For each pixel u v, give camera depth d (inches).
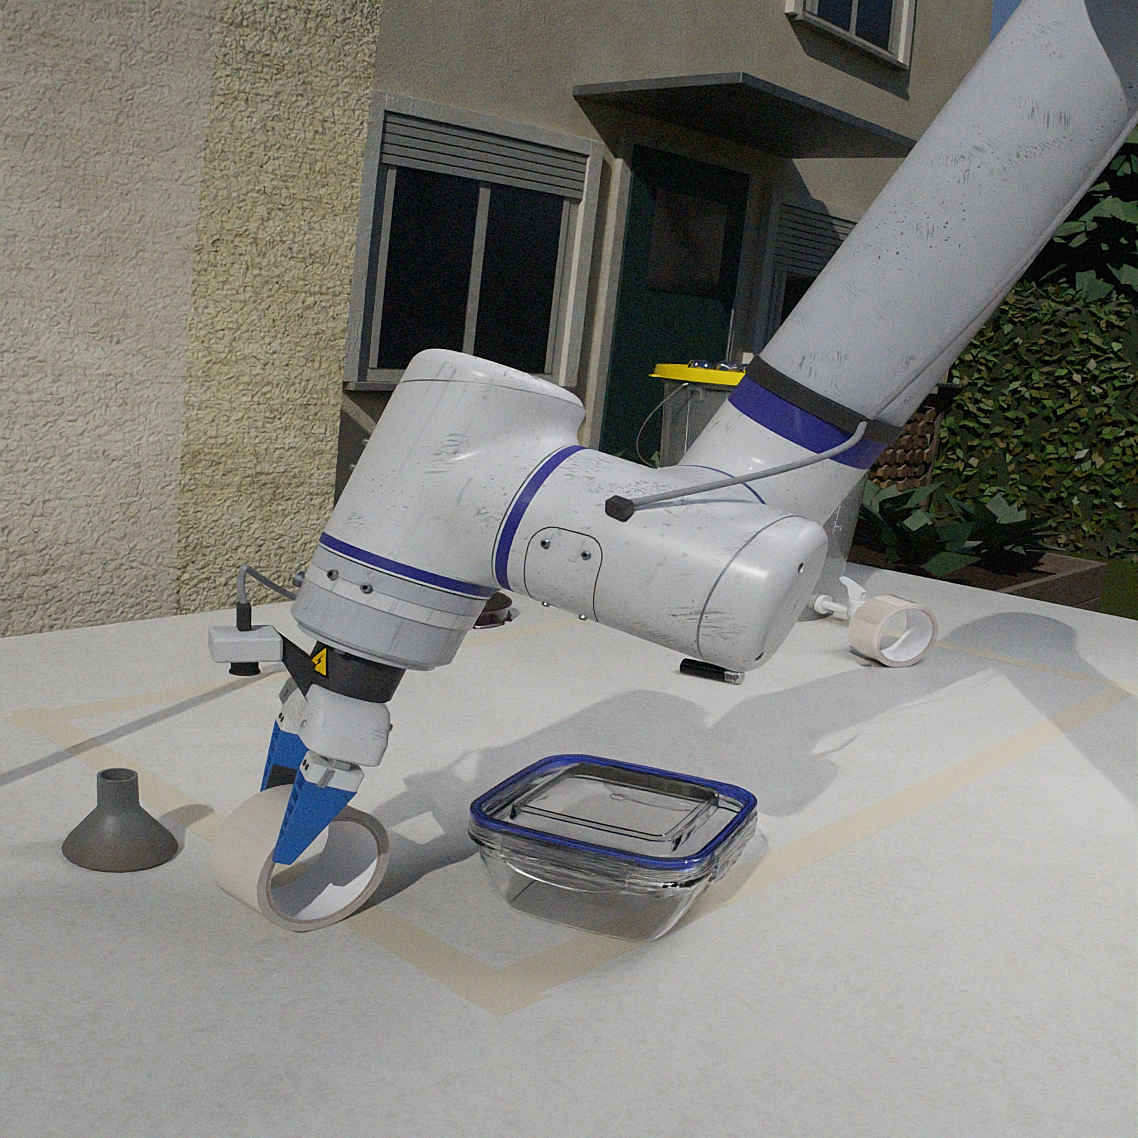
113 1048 21.83
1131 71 23.17
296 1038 22.96
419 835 33.58
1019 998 26.19
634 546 23.28
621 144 221.78
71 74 48.62
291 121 57.46
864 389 26.64
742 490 26.25
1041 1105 21.84
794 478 27.67
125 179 52.10
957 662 57.64
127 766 36.63
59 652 48.05
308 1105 20.75
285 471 63.22
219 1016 23.45
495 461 24.57
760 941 28.63
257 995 24.44
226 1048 22.32
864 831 36.00
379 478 25.14
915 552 134.06
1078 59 23.14
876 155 245.47
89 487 55.18
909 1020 25.14
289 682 28.07
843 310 26.34
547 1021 24.43
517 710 45.64
